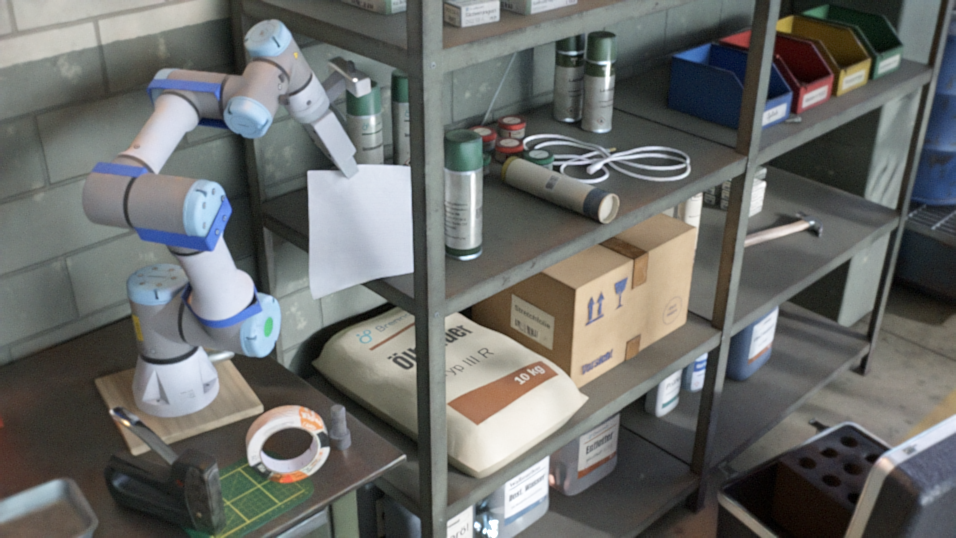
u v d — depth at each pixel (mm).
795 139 2215
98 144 1641
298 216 1839
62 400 1565
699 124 2252
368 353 2019
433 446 1696
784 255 2622
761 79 2012
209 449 1465
